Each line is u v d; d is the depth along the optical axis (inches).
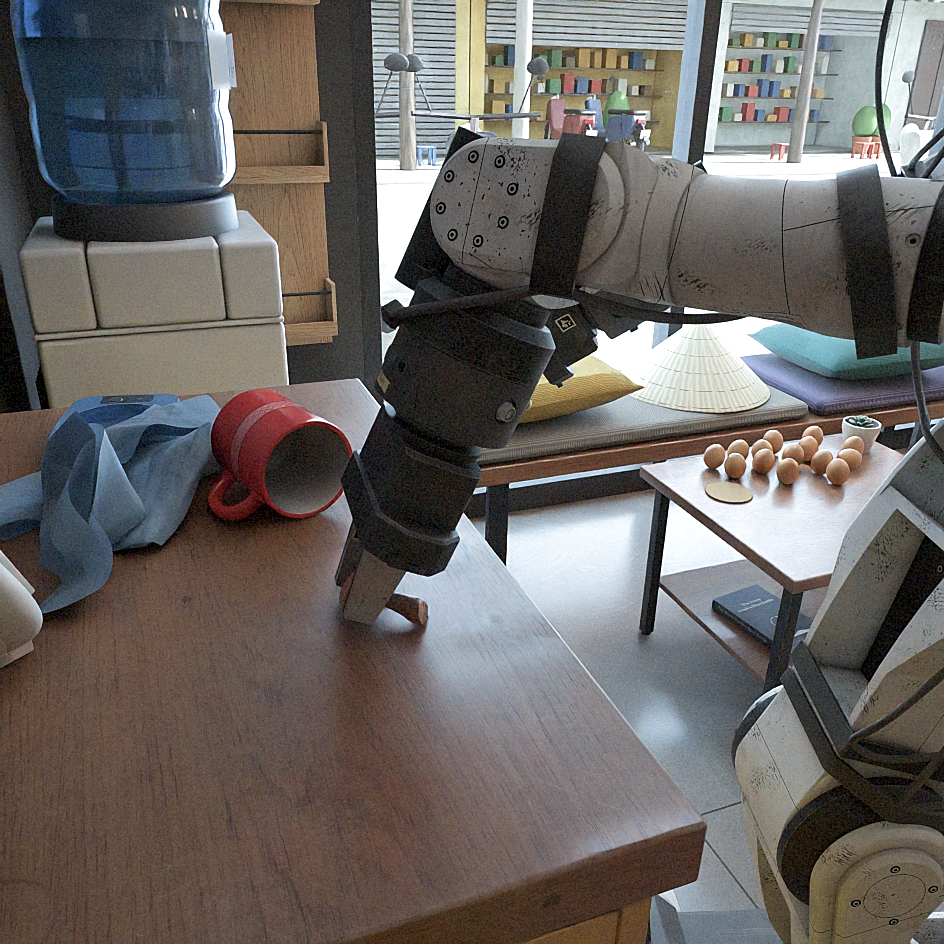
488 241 16.76
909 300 13.87
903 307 13.91
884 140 31.32
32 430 32.54
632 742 17.68
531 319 18.51
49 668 19.55
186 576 23.24
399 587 22.92
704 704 69.44
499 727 18.02
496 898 14.42
